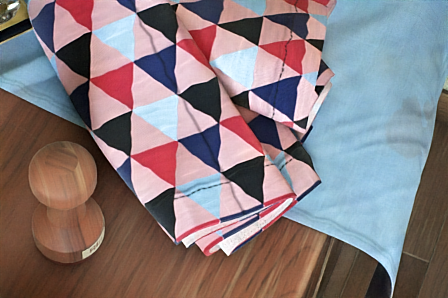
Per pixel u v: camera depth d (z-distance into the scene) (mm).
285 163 539
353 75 582
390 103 570
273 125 549
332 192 539
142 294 504
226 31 553
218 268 514
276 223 530
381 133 558
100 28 541
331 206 535
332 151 553
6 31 566
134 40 539
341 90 576
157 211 514
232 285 510
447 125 1668
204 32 552
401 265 1527
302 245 524
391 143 554
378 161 548
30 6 559
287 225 530
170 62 536
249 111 553
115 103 533
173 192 513
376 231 531
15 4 570
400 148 553
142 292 505
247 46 547
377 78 580
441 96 1630
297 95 541
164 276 510
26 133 549
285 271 516
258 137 545
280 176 523
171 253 517
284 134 547
